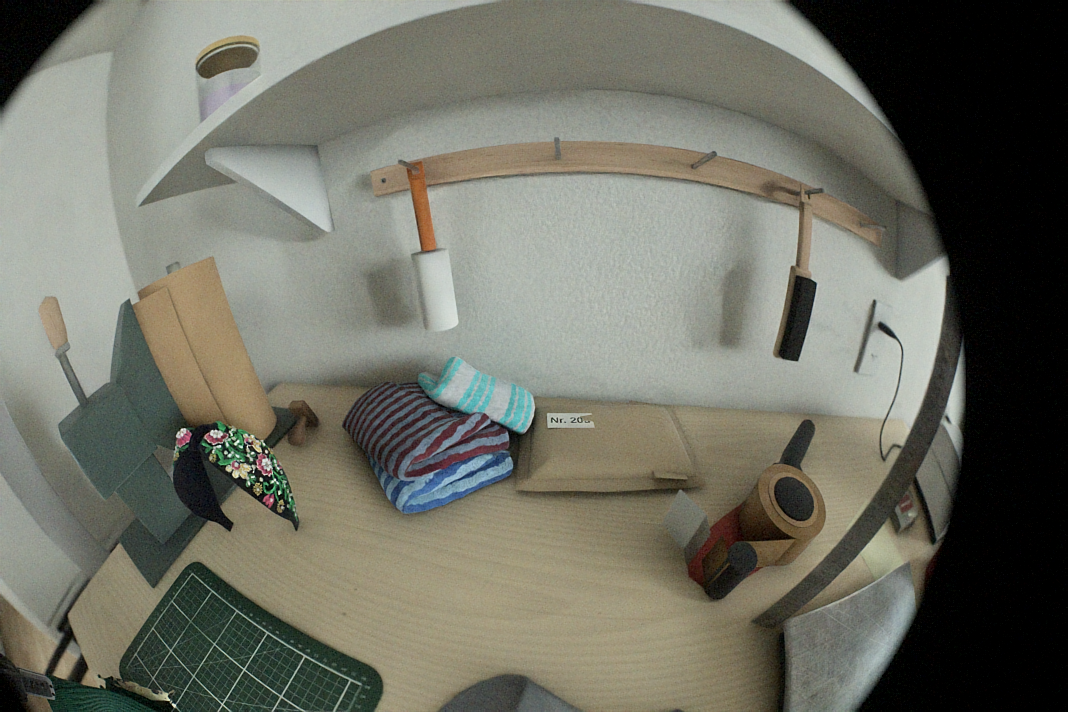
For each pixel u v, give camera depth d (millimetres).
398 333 538
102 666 127
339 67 163
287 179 350
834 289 209
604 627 202
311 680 189
